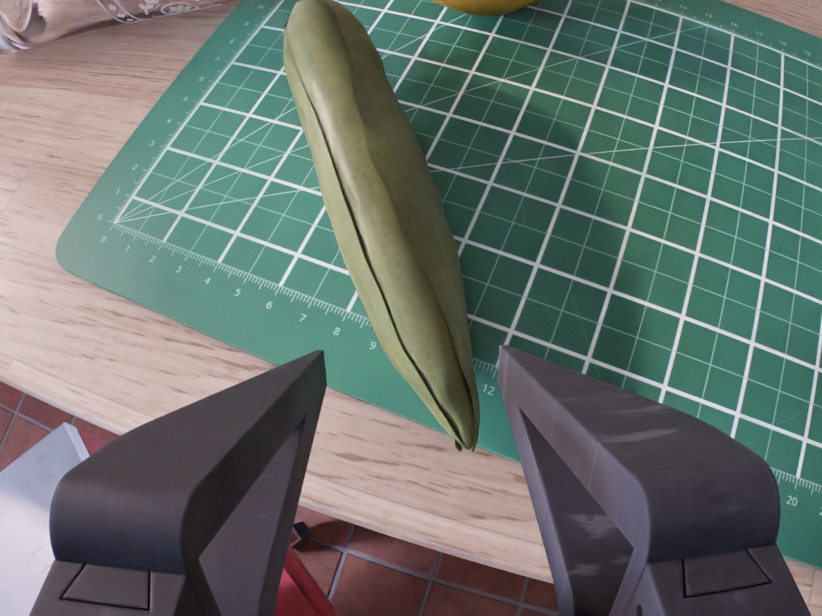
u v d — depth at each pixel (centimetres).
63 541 7.0
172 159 23.3
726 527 6.8
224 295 20.5
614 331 18.8
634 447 8.1
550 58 23.9
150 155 23.5
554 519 10.9
